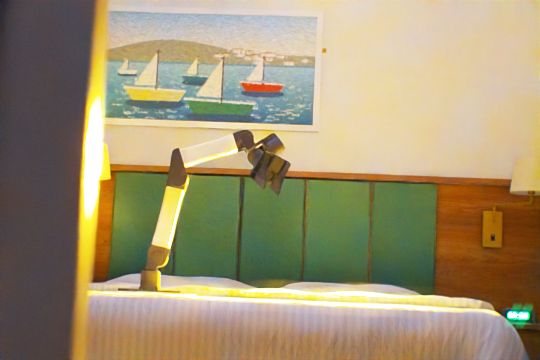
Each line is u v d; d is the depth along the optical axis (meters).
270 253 4.823
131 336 2.870
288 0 5.035
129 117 5.000
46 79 0.716
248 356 2.845
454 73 4.943
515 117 4.900
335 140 4.936
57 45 0.718
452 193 4.840
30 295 0.697
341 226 4.819
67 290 0.696
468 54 4.950
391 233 4.802
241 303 2.903
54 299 0.696
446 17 4.979
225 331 2.857
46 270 0.699
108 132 5.005
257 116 4.964
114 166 4.915
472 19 4.971
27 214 0.704
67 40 0.718
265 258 4.821
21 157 0.710
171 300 2.915
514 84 4.920
